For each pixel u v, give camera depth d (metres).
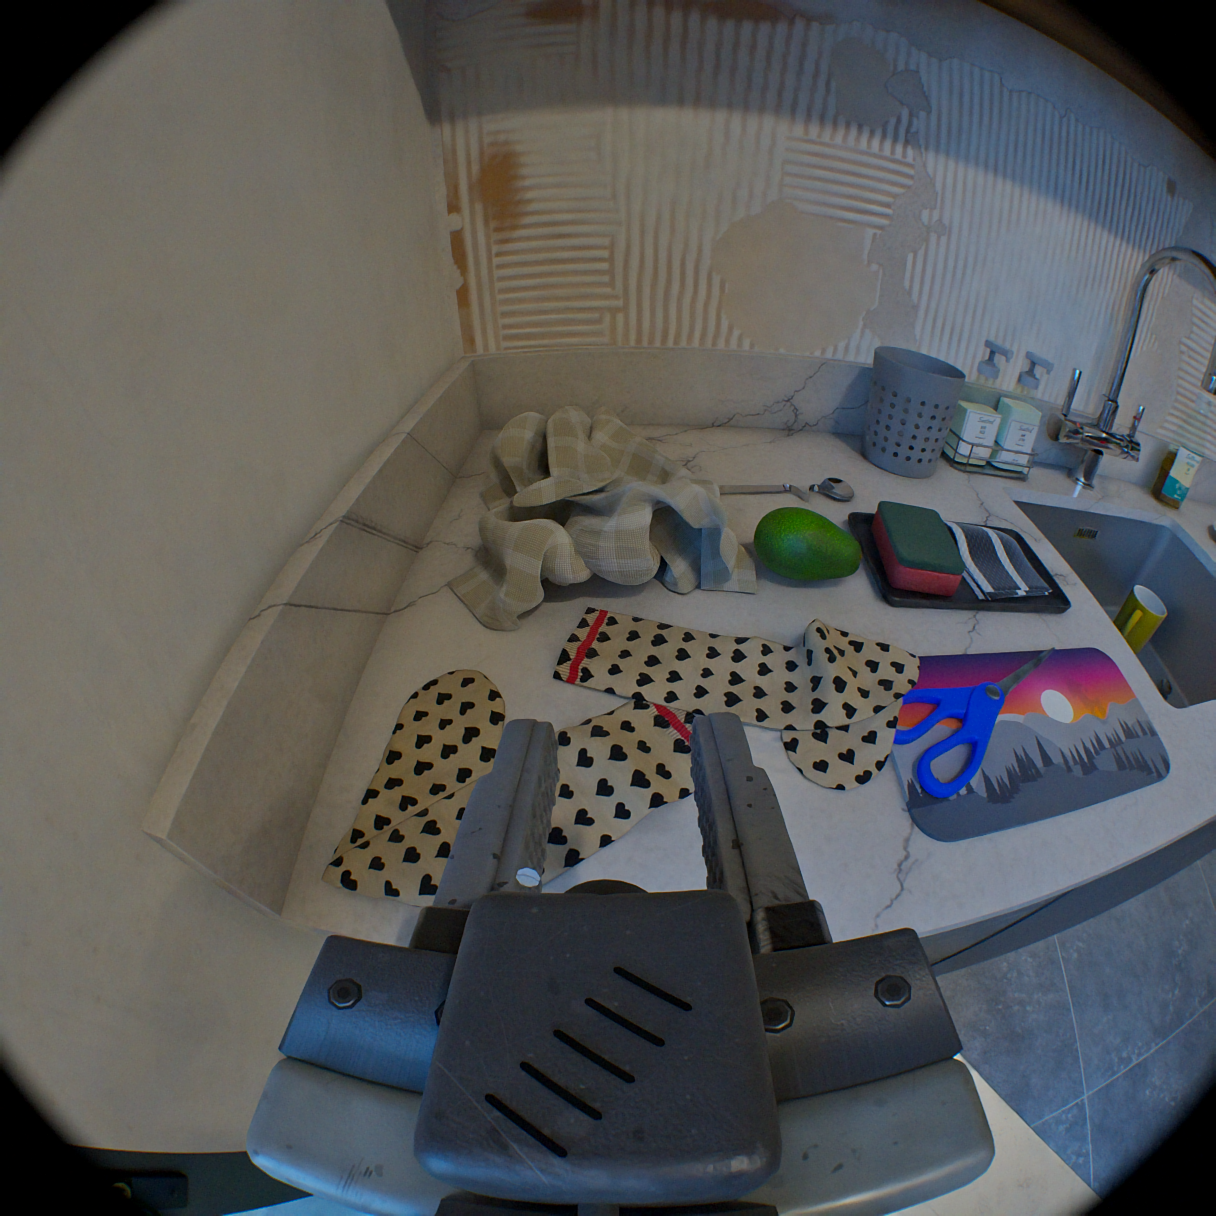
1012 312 0.503
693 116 0.395
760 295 0.544
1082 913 0.543
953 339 0.548
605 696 0.332
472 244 0.503
